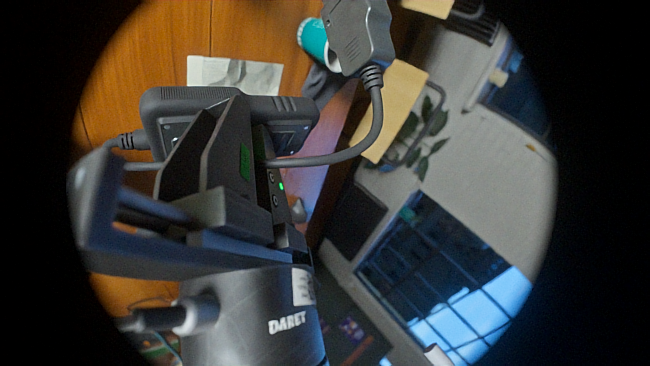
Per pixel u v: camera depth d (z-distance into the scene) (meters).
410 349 2.728
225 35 0.293
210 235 0.063
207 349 0.059
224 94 0.129
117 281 0.439
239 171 0.092
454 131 1.677
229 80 0.341
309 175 0.695
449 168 1.795
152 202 0.051
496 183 1.532
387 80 0.861
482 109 1.472
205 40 0.280
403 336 2.789
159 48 0.250
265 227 0.085
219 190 0.065
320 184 0.786
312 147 0.608
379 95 0.116
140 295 0.525
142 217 0.056
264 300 0.068
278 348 0.062
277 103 0.156
